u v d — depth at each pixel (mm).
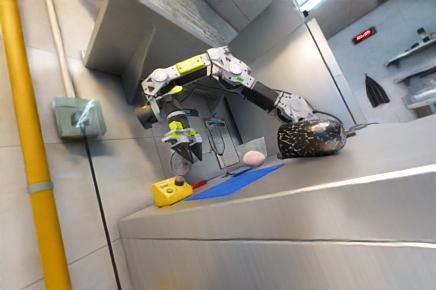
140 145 596
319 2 2248
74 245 384
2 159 350
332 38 3203
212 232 225
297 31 870
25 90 367
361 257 128
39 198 326
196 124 876
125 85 622
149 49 566
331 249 140
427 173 103
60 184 403
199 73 534
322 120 273
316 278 149
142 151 594
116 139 541
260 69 1012
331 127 258
